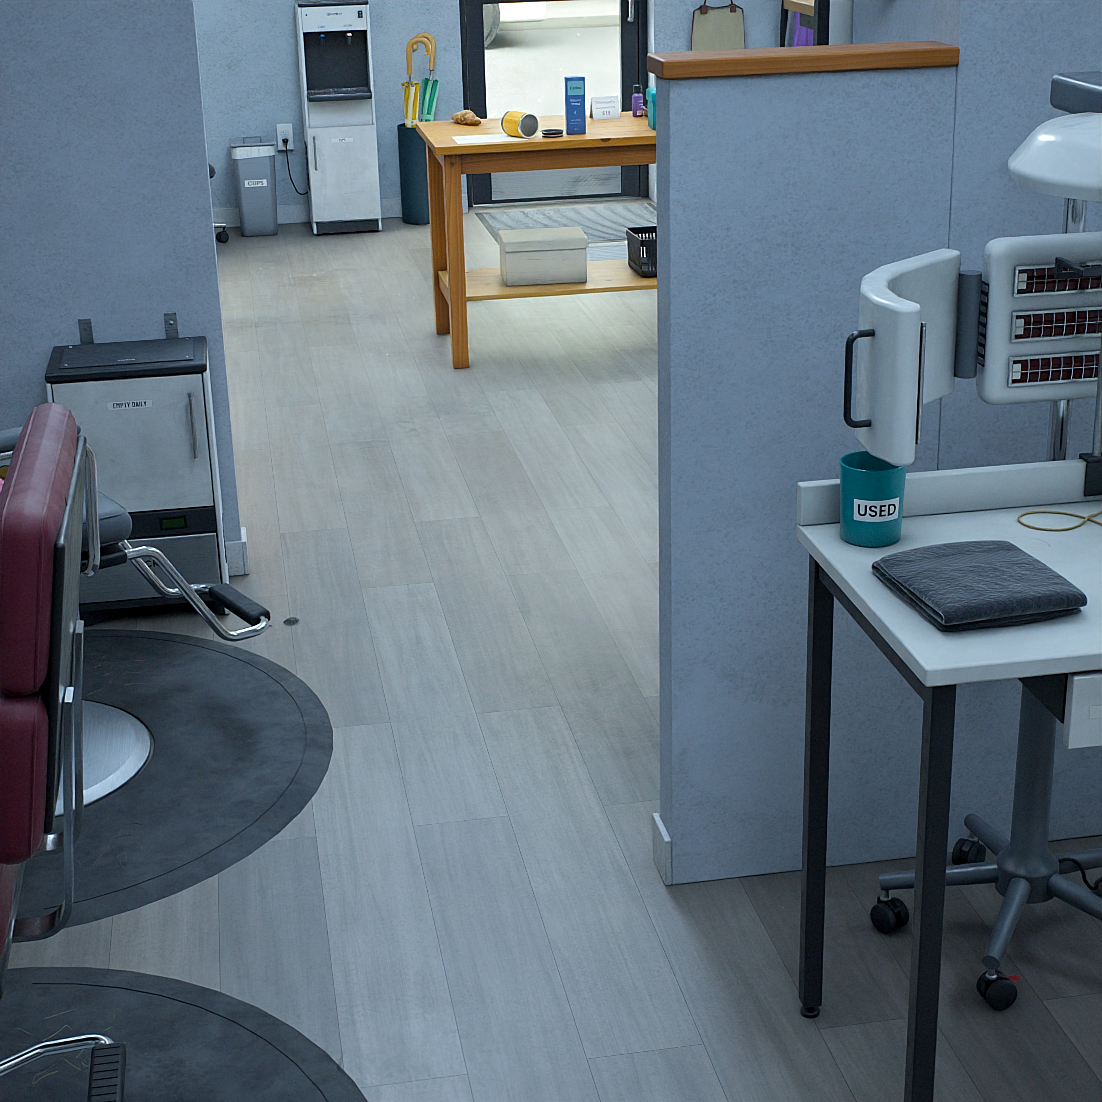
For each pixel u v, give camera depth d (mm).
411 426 5896
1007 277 2614
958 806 3314
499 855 3382
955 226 2940
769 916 3167
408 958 3076
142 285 4445
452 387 6307
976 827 3231
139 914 3226
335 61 8697
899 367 2352
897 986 2964
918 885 2306
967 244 2953
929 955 2328
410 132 8880
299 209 9139
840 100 2839
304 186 9117
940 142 2888
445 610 4472
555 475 5402
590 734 3830
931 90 2858
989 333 2650
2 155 4289
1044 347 2660
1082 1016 2875
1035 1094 2701
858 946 3074
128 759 3736
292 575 4714
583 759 3727
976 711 3253
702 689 3146
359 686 4080
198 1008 2943
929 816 2257
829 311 2953
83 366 4244
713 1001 2939
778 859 3288
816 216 2895
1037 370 2663
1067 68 2882
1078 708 2219
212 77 8868
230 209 9083
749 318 2934
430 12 8936
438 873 3328
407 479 5404
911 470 3072
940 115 2874
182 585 3718
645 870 3319
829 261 2924
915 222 2926
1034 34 2855
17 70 4232
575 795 3587
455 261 6397
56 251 4384
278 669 4165
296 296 7655
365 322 7204
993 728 3270
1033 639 2239
